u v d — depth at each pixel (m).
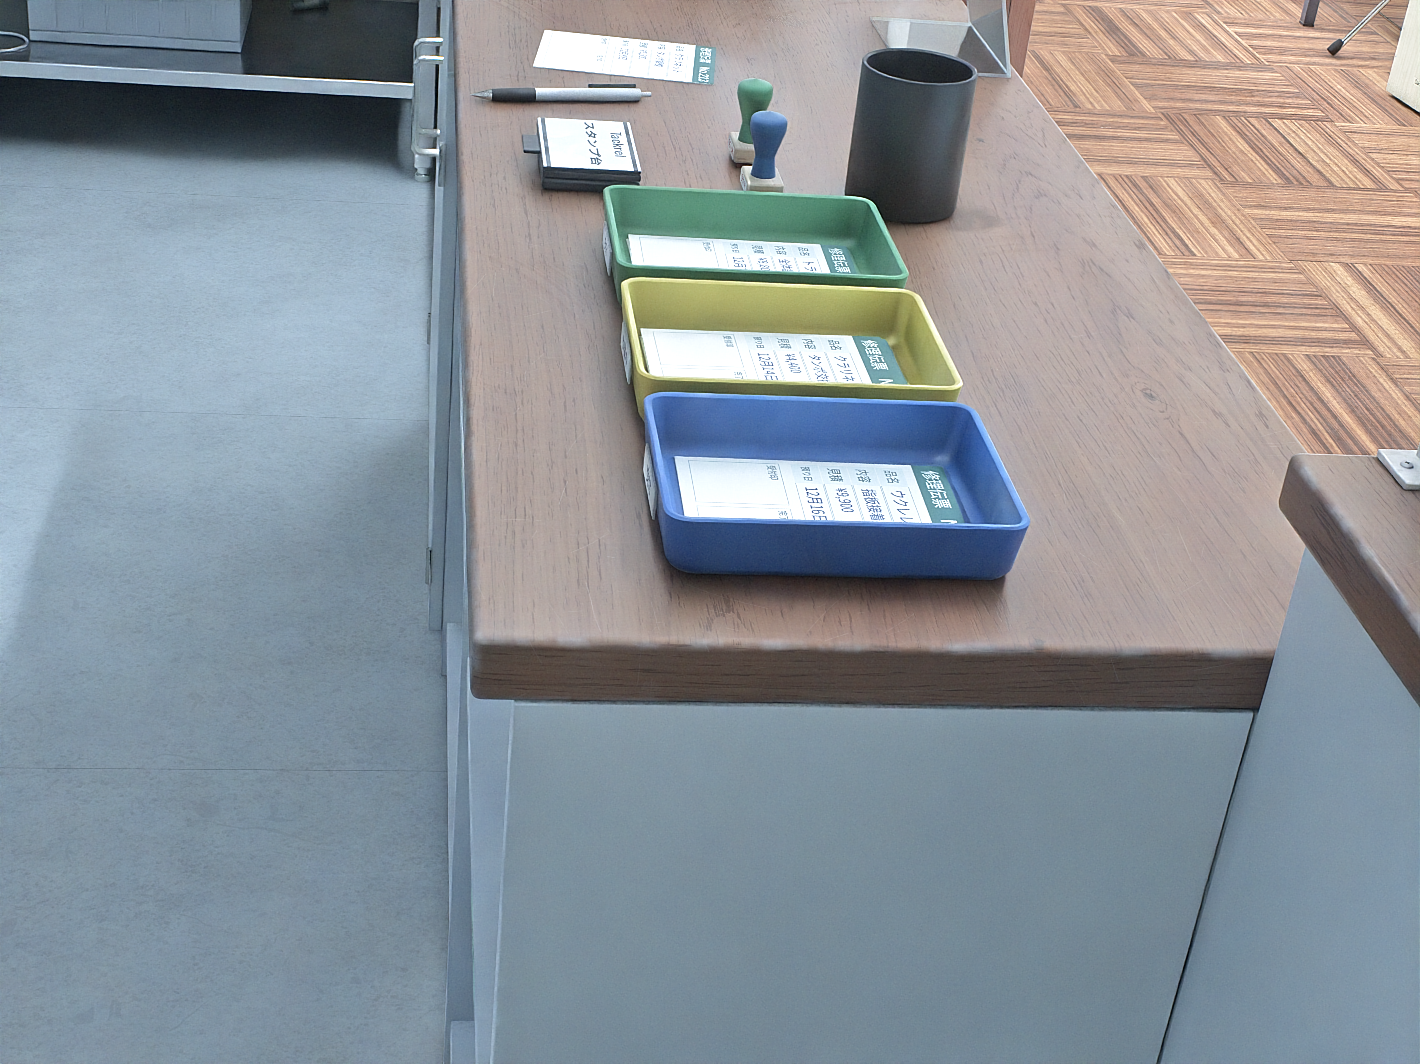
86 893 2.199
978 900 1.041
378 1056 2.036
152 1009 2.061
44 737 2.425
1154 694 0.987
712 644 0.945
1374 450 3.444
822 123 1.594
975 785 1.003
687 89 1.635
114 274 3.567
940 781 0.999
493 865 1.533
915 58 1.445
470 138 1.490
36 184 3.882
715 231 1.357
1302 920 0.944
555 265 1.304
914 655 0.959
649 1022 1.057
